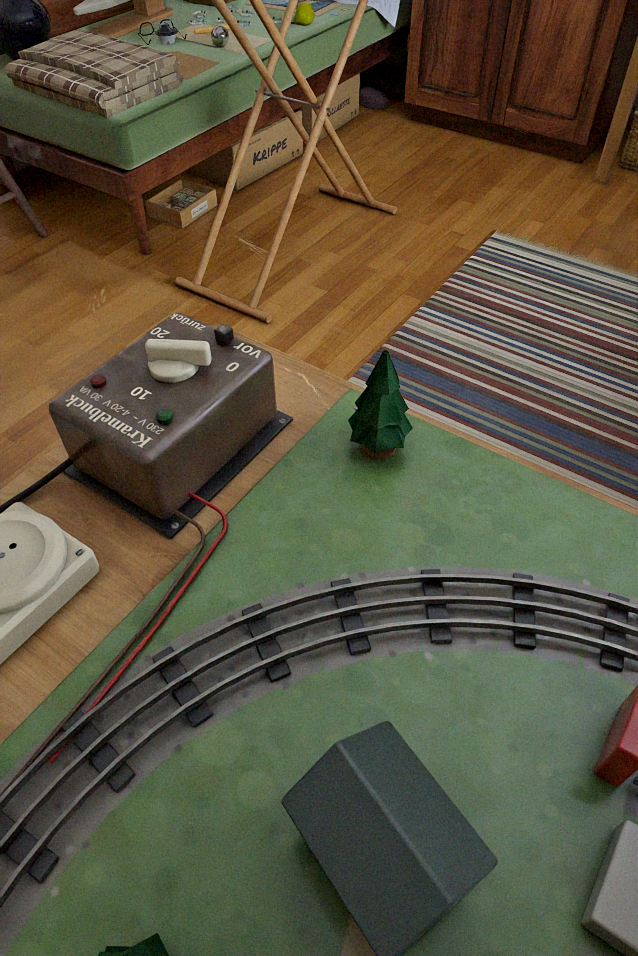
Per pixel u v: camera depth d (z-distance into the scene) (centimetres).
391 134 282.3
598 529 50.2
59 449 57.8
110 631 46.3
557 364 181.2
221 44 220.5
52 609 46.4
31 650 45.4
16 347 189.1
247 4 254.9
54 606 46.4
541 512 51.3
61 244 225.8
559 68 242.1
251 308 196.0
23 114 202.8
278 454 57.2
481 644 44.1
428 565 48.2
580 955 33.0
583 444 161.3
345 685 42.3
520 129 262.9
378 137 280.4
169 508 51.0
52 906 34.6
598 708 41.2
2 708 42.8
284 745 39.9
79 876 35.5
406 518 51.0
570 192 247.0
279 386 63.0
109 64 187.1
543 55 242.4
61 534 47.5
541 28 237.4
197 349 50.8
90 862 35.9
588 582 47.2
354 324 194.8
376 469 54.4
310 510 51.6
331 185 252.3
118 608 47.5
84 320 197.2
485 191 248.0
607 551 48.9
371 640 44.4
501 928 33.8
